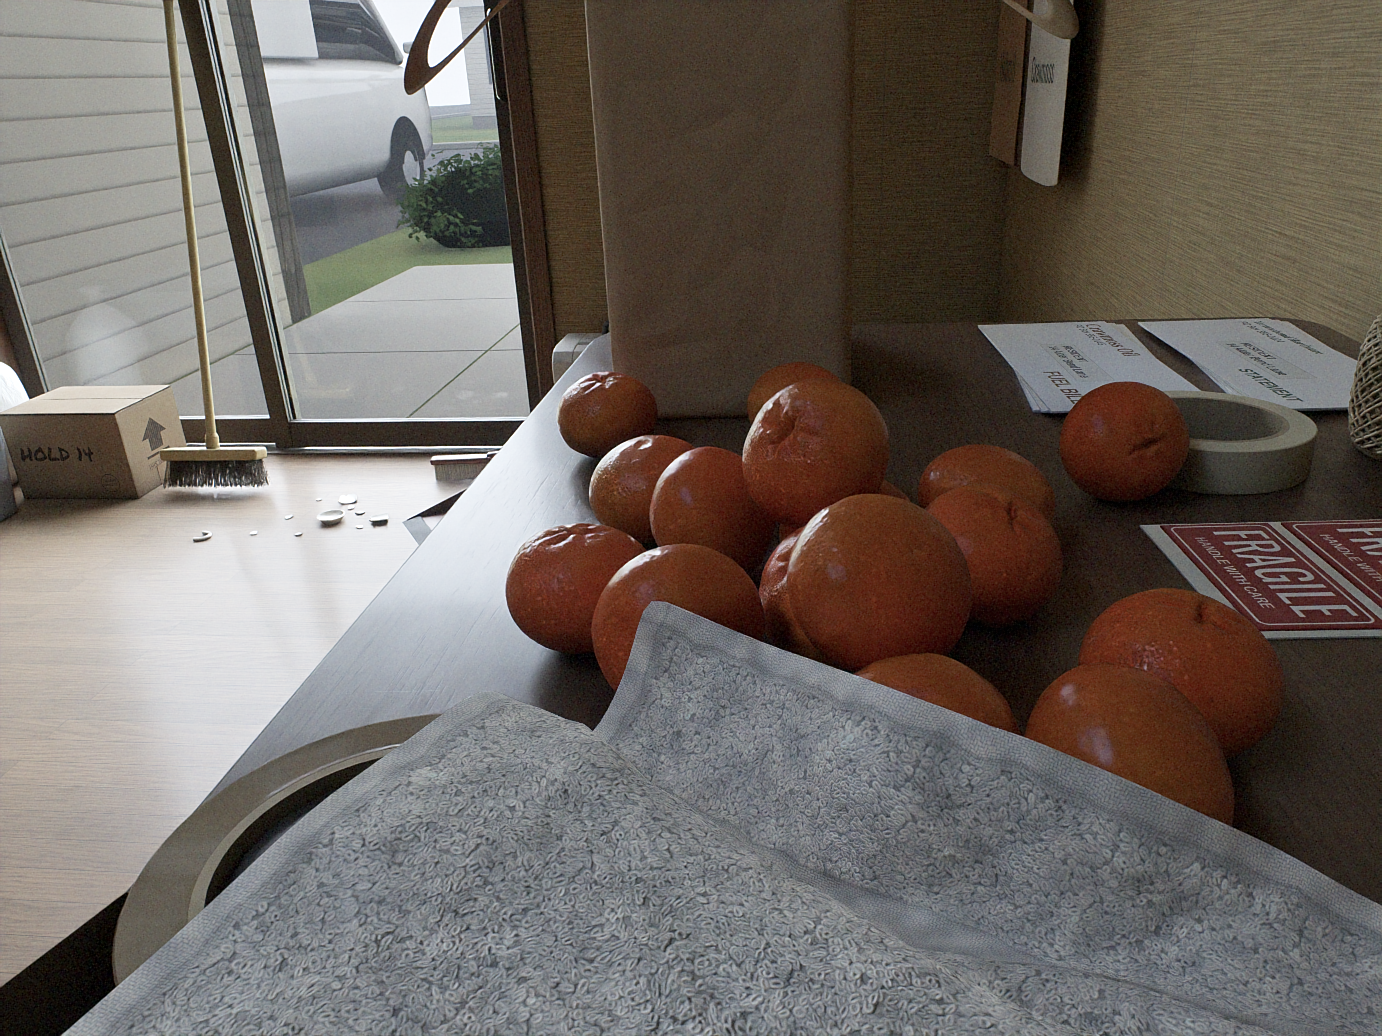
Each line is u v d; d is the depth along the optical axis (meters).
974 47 2.289
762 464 0.395
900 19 2.283
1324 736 0.336
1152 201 1.346
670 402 0.672
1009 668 0.383
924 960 0.194
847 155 0.605
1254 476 0.518
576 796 0.229
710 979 0.187
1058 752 0.254
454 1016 0.180
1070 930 0.254
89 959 0.211
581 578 0.377
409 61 0.664
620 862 0.213
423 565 0.489
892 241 2.476
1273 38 0.988
